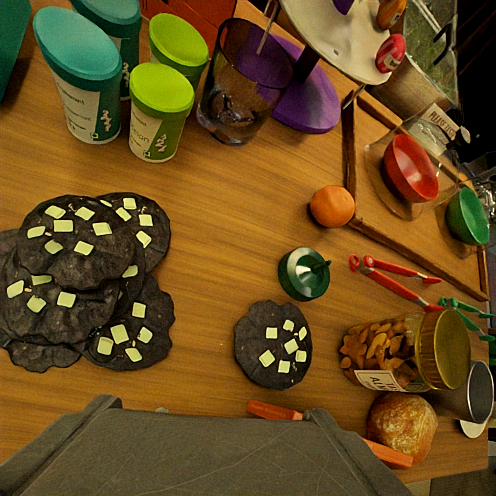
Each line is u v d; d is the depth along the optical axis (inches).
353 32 10.26
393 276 14.89
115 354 8.17
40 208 7.15
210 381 9.89
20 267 6.71
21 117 8.12
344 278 13.20
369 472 3.07
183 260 10.03
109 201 8.87
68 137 8.69
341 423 12.07
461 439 16.41
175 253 9.94
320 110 13.77
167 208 10.00
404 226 15.78
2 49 7.72
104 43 6.92
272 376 10.43
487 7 77.47
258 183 11.86
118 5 7.26
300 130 13.36
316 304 12.27
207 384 9.83
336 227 12.20
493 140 113.33
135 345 8.54
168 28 7.89
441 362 8.22
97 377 8.35
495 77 91.86
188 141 10.70
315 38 9.04
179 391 9.40
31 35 8.59
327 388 11.96
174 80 7.73
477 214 18.71
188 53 8.09
